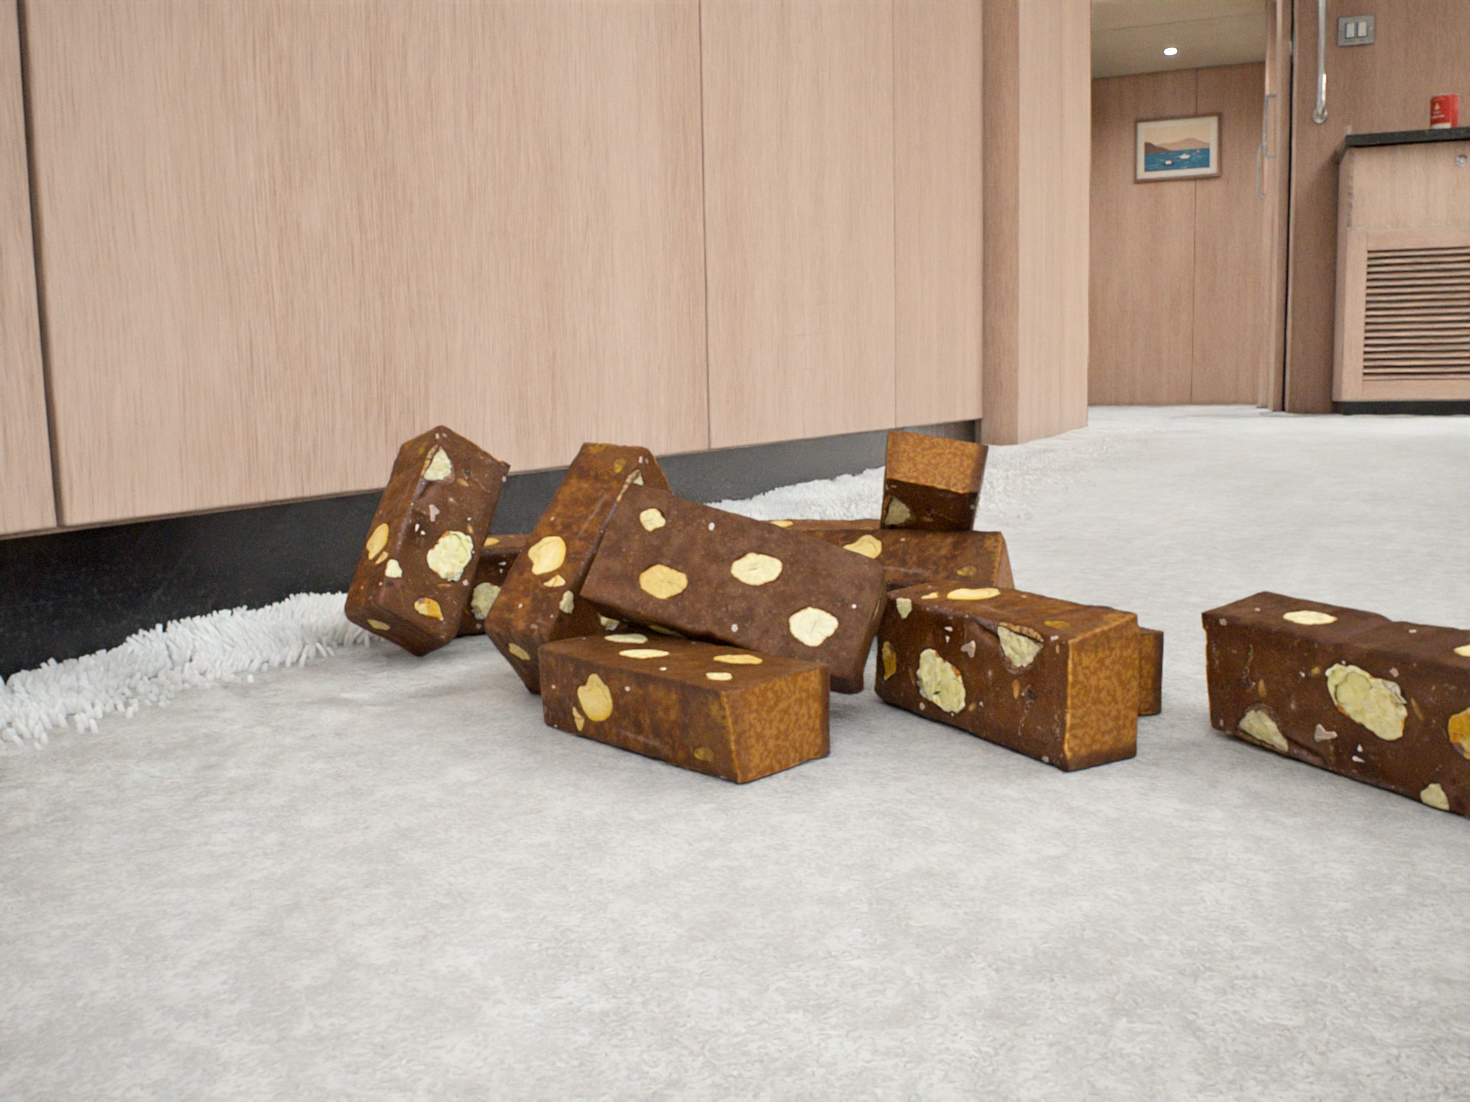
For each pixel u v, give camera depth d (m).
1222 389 6.714
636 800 0.251
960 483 0.381
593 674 0.287
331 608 0.455
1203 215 6.628
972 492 0.379
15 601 0.361
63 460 0.361
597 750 0.288
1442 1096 0.137
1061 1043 0.153
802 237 0.985
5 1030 0.159
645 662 0.283
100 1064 0.150
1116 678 0.266
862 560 0.300
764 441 0.919
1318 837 0.220
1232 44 6.083
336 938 0.187
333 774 0.272
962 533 0.393
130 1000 0.167
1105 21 5.701
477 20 0.552
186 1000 0.167
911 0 1.294
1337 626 0.256
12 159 0.340
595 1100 0.142
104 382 0.373
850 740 0.292
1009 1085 0.143
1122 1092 0.141
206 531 0.431
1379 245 3.325
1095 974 0.171
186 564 0.423
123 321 0.379
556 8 0.617
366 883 0.209
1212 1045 0.151
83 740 0.303
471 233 0.555
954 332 1.545
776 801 0.249
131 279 0.381
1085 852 0.217
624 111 0.690
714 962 0.178
